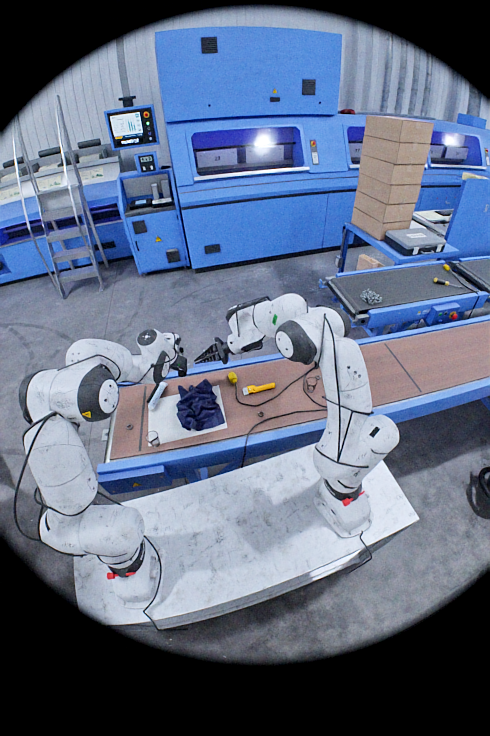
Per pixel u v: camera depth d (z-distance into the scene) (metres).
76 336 2.919
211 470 1.854
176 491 0.980
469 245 2.459
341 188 3.607
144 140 3.083
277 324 0.801
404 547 1.458
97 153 3.924
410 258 2.140
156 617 0.689
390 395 1.305
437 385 1.336
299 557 0.818
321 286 2.058
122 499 1.704
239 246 3.721
